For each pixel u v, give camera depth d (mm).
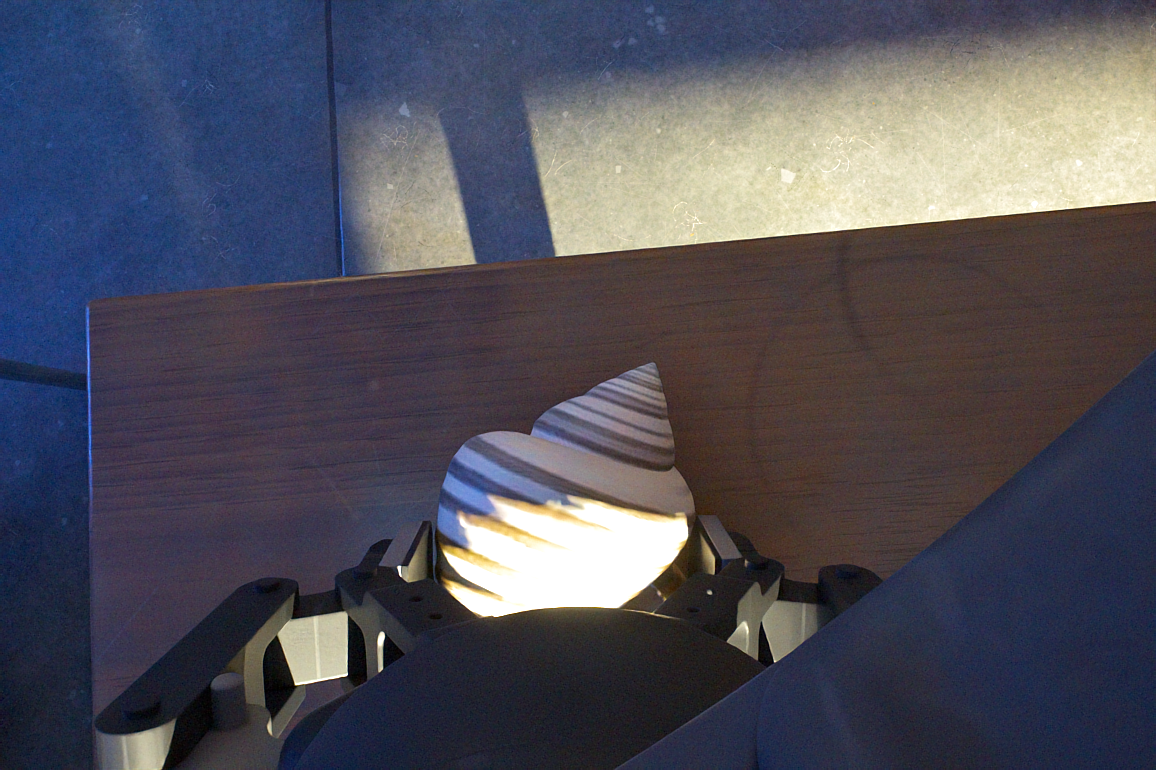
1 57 1076
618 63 1021
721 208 996
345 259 1021
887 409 263
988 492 259
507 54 1031
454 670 89
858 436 263
